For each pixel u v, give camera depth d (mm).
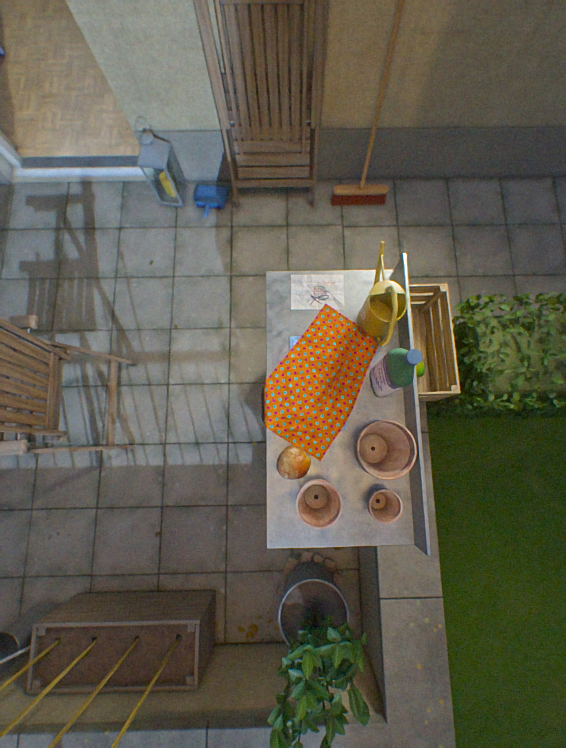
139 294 1876
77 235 1937
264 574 1625
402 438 753
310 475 832
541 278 1909
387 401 866
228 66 1347
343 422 851
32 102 2096
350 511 817
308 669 813
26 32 2192
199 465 1714
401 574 1165
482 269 1916
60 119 2075
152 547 1643
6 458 1714
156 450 1726
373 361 884
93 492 1687
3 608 1592
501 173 1991
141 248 1926
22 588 1610
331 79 1466
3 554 1634
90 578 1618
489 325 1118
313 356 881
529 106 1603
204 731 1079
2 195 1980
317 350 883
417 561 1173
